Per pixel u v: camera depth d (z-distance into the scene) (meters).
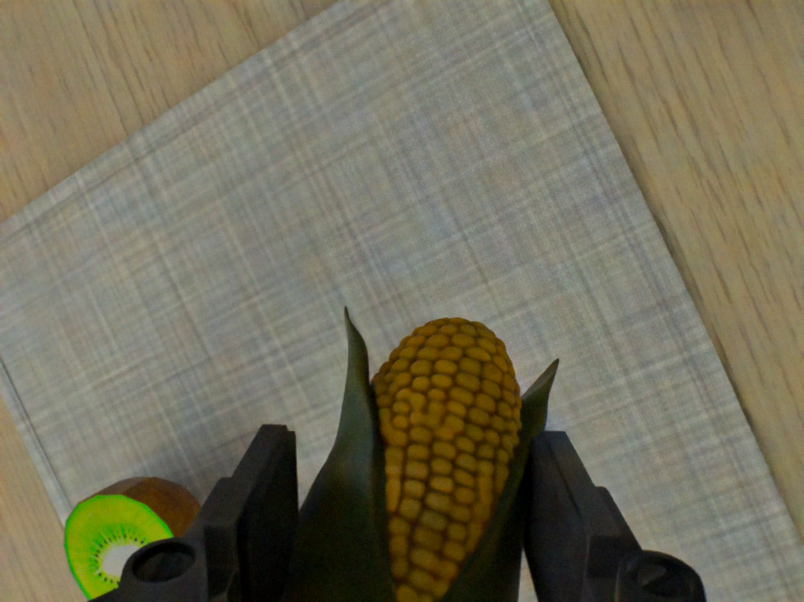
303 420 0.222
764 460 0.187
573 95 0.188
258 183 0.216
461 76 0.196
